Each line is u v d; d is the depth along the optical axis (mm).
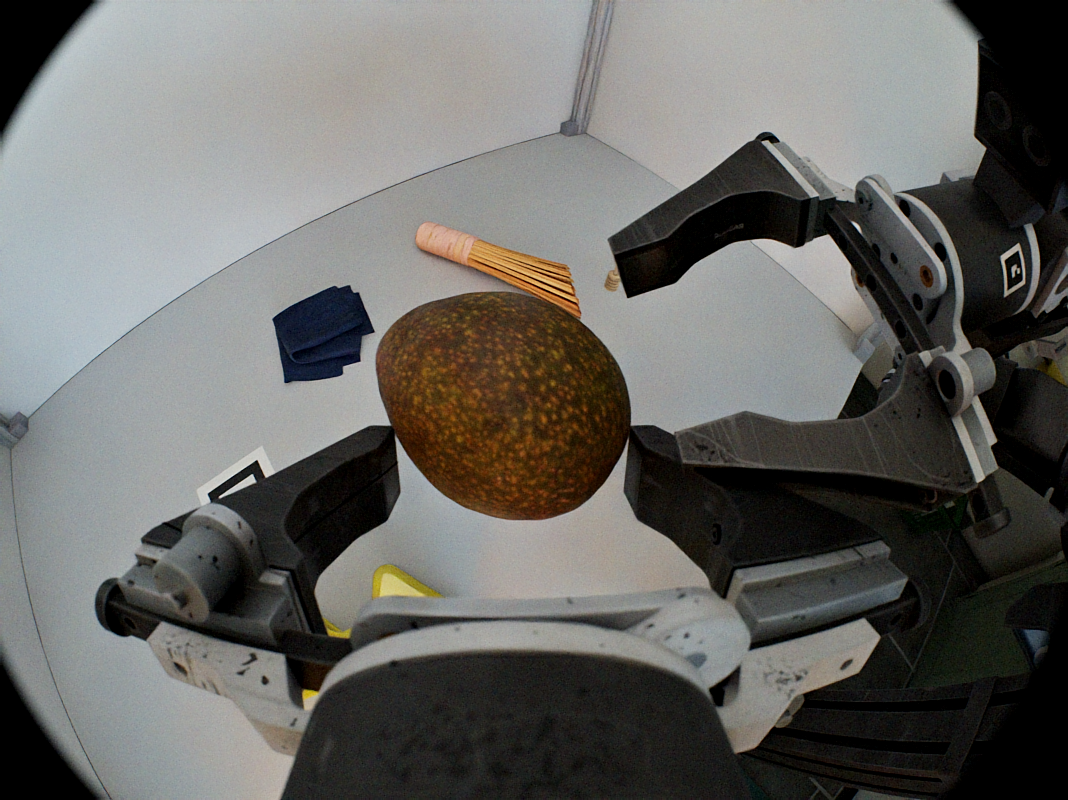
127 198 354
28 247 264
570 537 413
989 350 127
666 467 119
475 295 135
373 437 130
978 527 69
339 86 467
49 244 291
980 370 68
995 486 68
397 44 468
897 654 1015
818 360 577
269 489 94
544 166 749
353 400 463
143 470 383
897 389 86
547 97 735
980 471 67
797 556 69
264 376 466
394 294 547
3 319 273
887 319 108
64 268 329
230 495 89
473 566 389
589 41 655
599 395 120
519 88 676
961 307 84
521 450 111
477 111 664
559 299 516
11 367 314
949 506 1137
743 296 624
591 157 790
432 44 502
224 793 227
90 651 260
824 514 82
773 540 75
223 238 514
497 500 119
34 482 333
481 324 120
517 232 634
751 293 631
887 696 174
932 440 77
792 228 135
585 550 407
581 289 584
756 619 58
